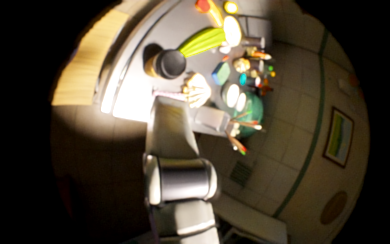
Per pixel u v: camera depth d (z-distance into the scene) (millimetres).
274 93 981
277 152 949
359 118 329
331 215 434
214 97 488
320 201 603
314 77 706
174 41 216
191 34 240
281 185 890
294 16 332
